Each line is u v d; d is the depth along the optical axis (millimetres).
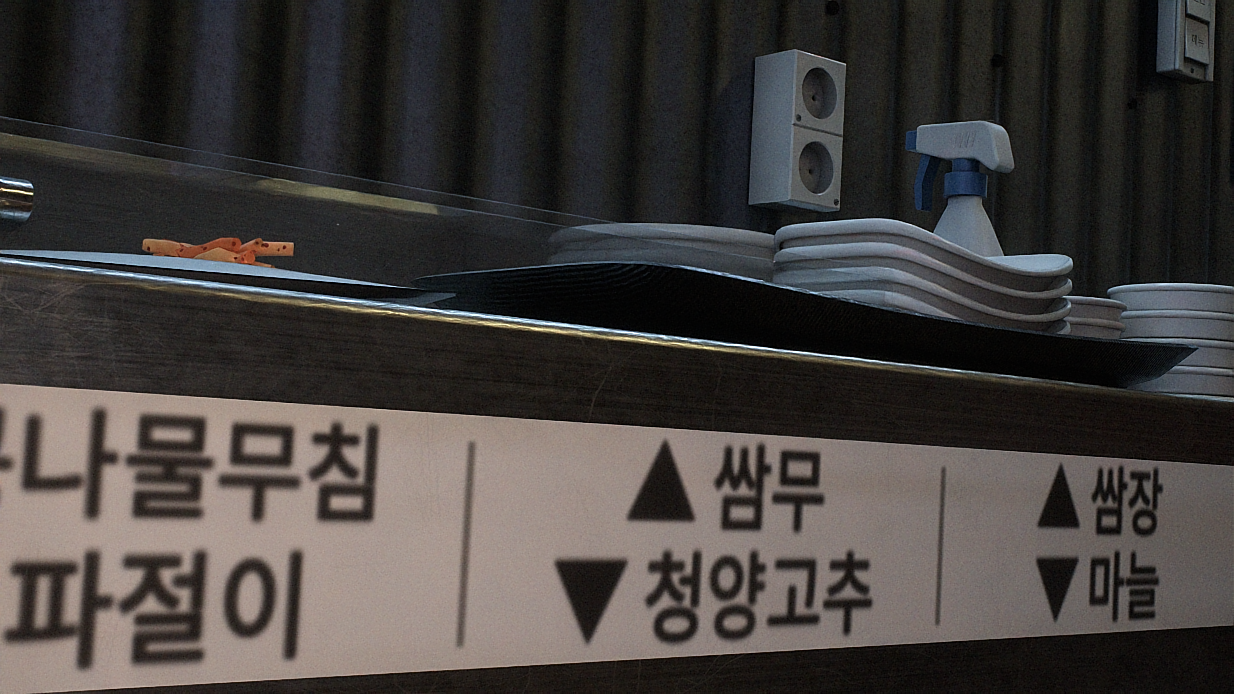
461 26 1123
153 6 979
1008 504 521
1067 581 542
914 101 1455
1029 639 529
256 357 350
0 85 915
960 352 533
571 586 404
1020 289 885
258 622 348
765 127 1291
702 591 433
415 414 375
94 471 325
